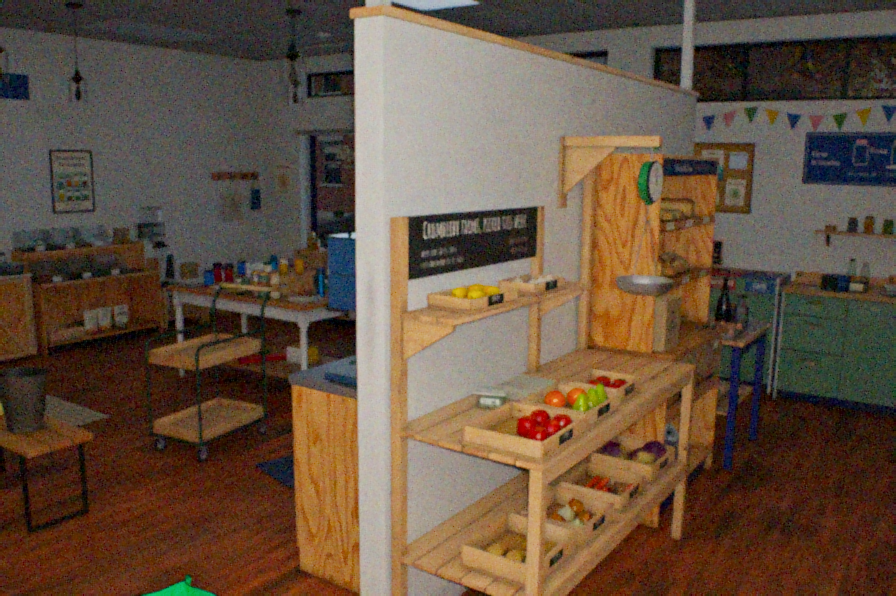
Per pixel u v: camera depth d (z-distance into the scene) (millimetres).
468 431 2591
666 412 3850
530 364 3543
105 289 8207
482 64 3011
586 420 2749
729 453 4678
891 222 5941
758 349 5114
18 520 3890
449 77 2841
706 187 4472
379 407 2747
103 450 4883
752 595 3305
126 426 5339
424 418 2868
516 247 3290
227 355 4835
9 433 3855
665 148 4792
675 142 4932
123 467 4618
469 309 2642
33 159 7433
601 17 6563
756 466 4765
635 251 3796
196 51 8809
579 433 2673
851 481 4531
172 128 8697
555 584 2640
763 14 6231
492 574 2684
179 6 6237
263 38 7881
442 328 2577
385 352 2710
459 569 2735
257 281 5977
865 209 6122
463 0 5900
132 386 6294
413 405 2882
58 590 3257
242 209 9597
